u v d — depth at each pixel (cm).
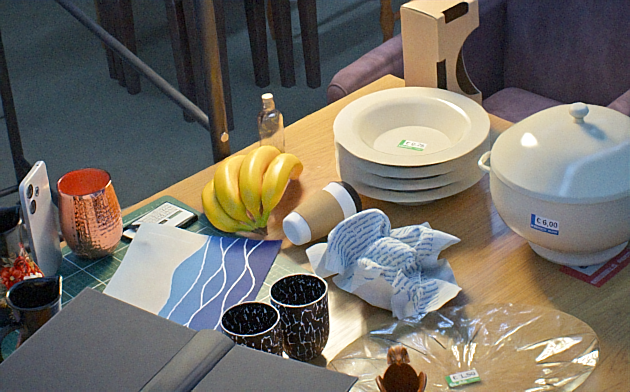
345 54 443.9
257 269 210.8
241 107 419.7
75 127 417.1
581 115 201.4
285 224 215.1
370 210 205.9
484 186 226.3
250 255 214.2
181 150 400.7
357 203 217.0
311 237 214.0
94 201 210.2
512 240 212.6
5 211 201.8
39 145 409.4
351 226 206.0
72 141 410.0
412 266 203.8
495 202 205.4
